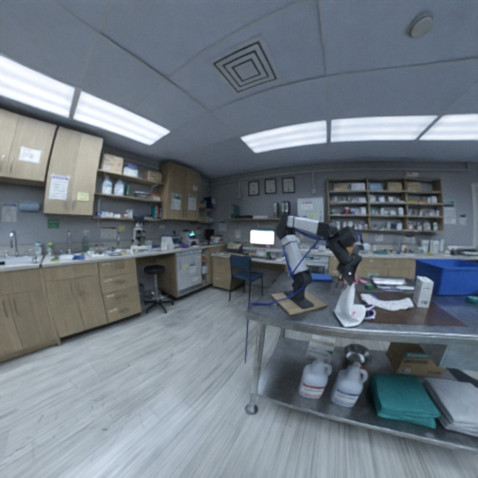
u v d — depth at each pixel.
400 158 1.680
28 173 0.798
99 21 0.338
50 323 0.807
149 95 1.056
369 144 1.609
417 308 0.395
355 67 0.640
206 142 2.108
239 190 3.477
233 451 0.395
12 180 0.723
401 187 1.679
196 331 1.639
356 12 0.311
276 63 0.787
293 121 1.515
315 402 0.517
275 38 0.580
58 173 1.073
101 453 0.265
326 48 0.570
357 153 1.946
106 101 0.974
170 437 0.437
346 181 2.333
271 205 3.121
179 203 2.755
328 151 2.084
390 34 0.343
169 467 0.291
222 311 2.175
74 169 1.229
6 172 0.623
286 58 0.728
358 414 0.375
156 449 0.359
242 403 0.723
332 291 0.777
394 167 1.829
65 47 0.388
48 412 0.322
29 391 0.362
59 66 0.477
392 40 0.366
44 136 0.860
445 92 0.471
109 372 0.786
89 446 0.272
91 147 1.361
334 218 2.480
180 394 0.763
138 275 2.350
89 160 1.372
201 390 0.826
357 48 0.499
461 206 1.154
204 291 2.927
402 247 1.726
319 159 2.437
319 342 0.930
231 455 0.374
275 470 0.294
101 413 0.454
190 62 0.775
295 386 0.660
